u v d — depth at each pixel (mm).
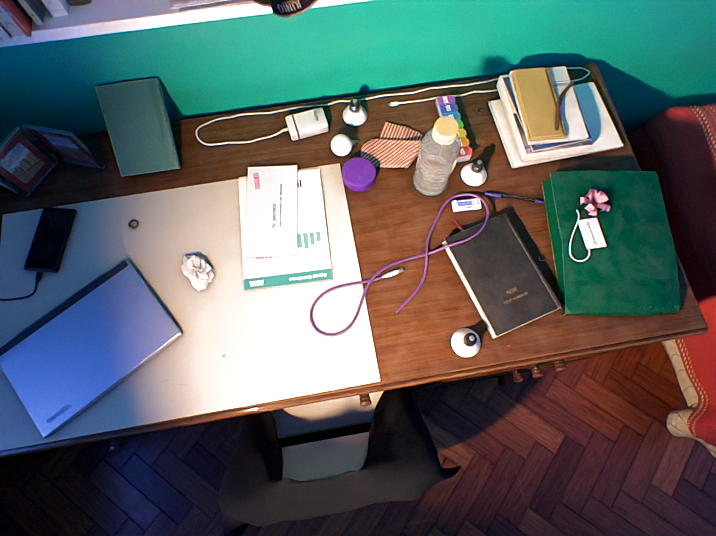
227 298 1005
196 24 937
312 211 1068
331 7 953
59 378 932
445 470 1118
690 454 1587
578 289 983
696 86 1456
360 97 1184
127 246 1044
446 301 1008
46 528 1506
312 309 993
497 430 1610
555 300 981
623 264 988
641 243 994
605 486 1553
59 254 1025
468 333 935
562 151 1090
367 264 1035
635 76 1352
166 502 1533
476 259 1010
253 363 960
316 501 821
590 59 1247
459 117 1134
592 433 1608
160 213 1071
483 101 1181
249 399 936
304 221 1060
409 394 1190
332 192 1091
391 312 999
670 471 1569
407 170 1114
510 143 1124
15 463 1570
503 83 1137
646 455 1585
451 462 1576
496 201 1088
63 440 920
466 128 1154
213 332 981
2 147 970
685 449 1592
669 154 1382
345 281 1019
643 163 1463
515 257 1012
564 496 1543
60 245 1032
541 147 1072
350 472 829
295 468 925
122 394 938
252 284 1010
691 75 1395
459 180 1106
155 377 950
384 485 825
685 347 1409
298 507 818
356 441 996
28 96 1038
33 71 977
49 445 918
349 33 1025
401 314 998
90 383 929
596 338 982
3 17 610
